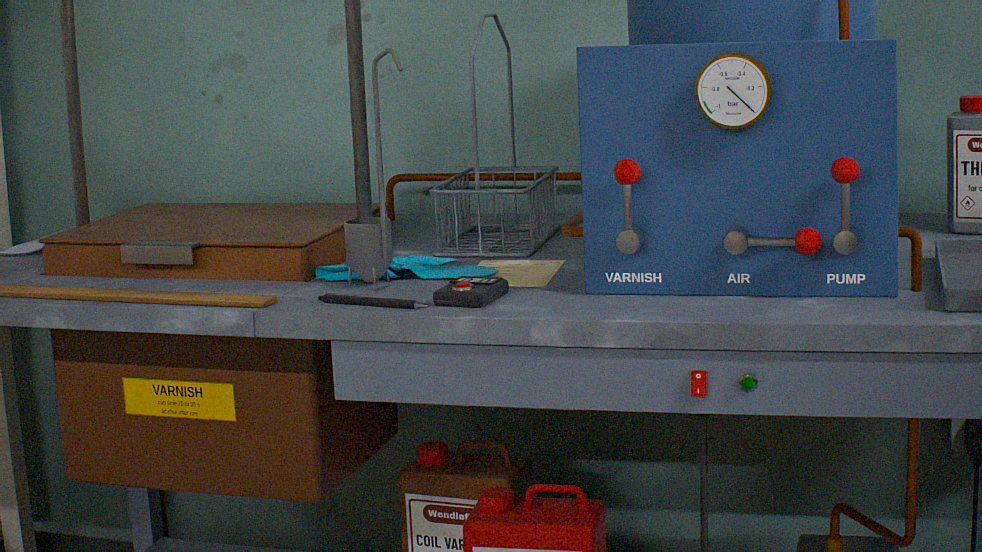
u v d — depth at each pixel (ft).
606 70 5.034
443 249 6.136
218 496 7.756
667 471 6.973
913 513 5.009
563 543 5.731
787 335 4.595
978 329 4.406
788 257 4.934
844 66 4.785
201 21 7.376
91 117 7.653
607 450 7.050
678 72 4.959
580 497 5.859
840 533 6.754
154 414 5.958
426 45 7.032
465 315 4.947
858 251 4.858
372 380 5.075
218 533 7.792
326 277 5.605
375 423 6.381
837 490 6.730
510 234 6.418
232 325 5.193
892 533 5.145
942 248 5.388
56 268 6.004
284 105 7.303
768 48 4.854
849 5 5.153
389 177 7.188
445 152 7.081
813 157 4.860
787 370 4.627
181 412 5.917
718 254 5.007
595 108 5.065
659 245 5.066
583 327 4.798
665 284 5.079
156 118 7.534
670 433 6.941
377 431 6.404
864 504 6.699
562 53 6.836
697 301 4.965
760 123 4.899
